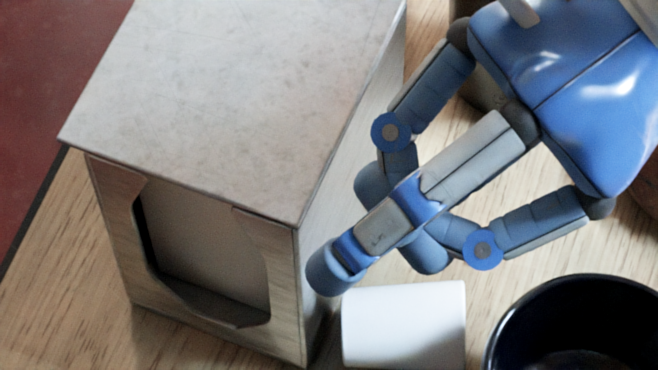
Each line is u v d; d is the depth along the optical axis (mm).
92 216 858
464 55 642
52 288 838
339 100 692
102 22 1263
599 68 599
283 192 672
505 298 835
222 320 806
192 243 781
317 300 770
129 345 824
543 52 604
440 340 780
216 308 824
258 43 706
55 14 1267
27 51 1251
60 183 867
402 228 606
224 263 787
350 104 691
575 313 779
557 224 640
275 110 690
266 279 783
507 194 863
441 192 599
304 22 711
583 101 594
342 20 711
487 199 862
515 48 609
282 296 738
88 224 856
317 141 683
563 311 775
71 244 850
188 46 705
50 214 859
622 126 602
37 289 838
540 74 594
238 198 670
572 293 759
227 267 790
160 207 757
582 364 803
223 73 699
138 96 694
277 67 700
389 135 651
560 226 640
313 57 702
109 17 1265
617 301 763
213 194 672
